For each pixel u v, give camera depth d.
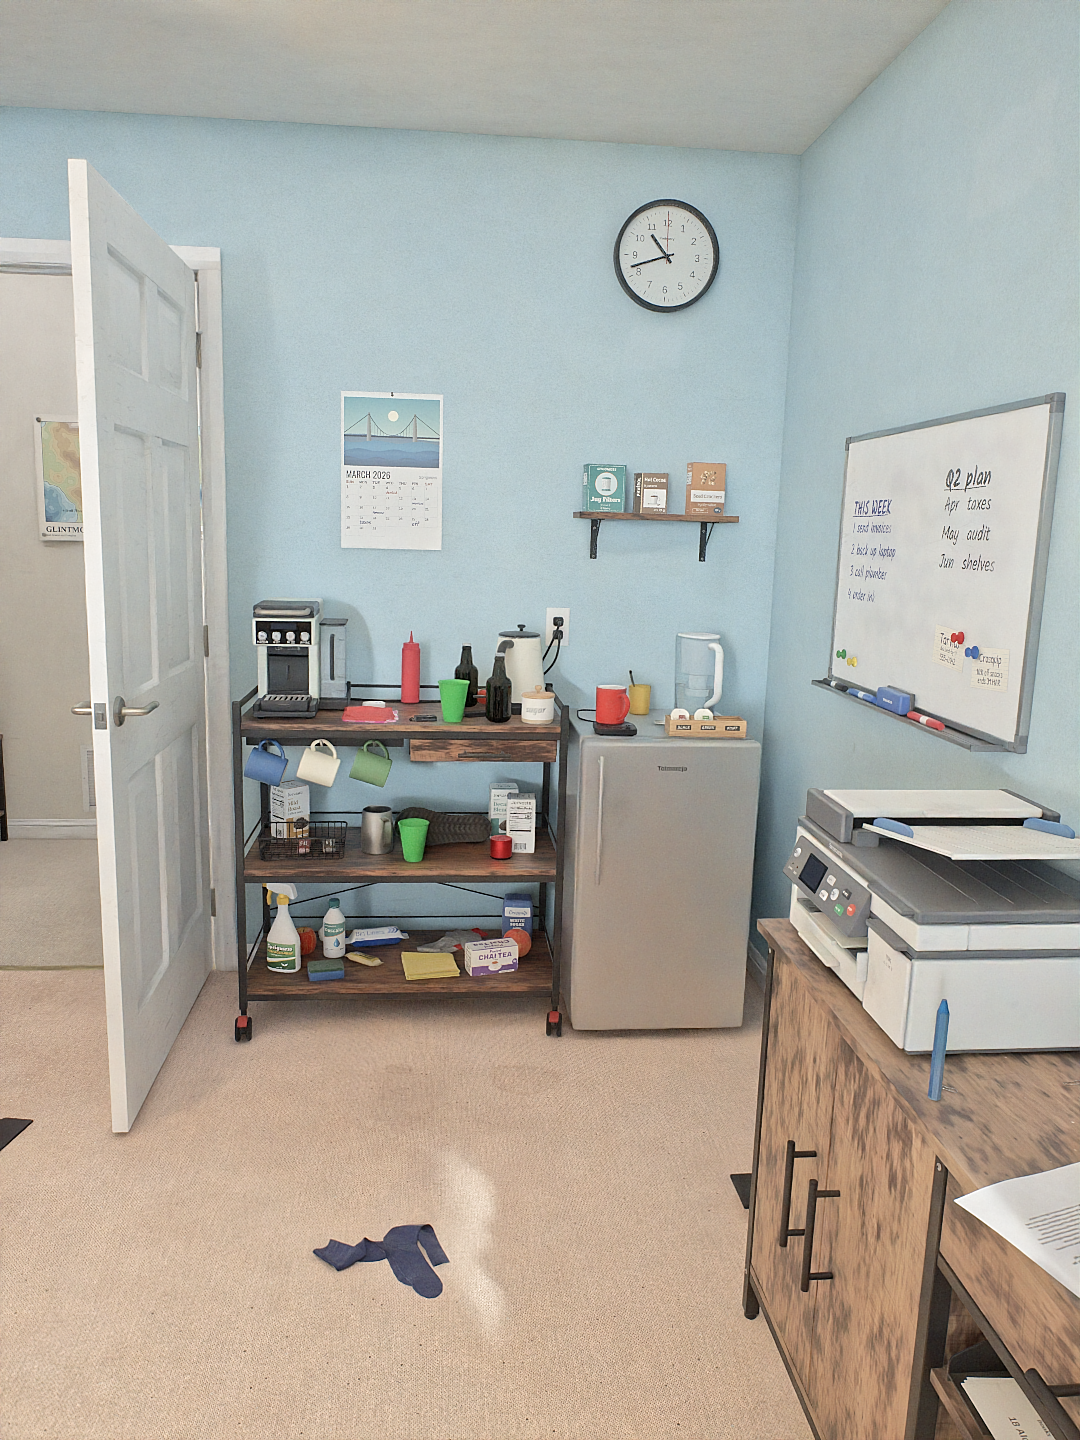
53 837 4.511
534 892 3.295
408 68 2.486
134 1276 1.912
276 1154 2.299
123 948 2.292
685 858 2.764
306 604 2.753
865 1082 1.353
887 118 2.397
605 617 3.161
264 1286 1.898
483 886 3.276
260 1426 1.600
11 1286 1.876
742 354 3.060
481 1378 1.705
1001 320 1.902
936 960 1.264
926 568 2.158
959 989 1.270
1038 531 1.747
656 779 2.718
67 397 4.214
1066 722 1.694
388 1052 2.762
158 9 2.224
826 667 2.745
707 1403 1.667
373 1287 1.904
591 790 2.708
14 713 4.416
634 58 2.399
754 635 3.213
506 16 2.218
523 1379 1.706
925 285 2.203
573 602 3.144
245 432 2.972
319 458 3.004
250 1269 1.940
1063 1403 0.918
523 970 2.964
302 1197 2.154
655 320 3.021
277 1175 2.225
